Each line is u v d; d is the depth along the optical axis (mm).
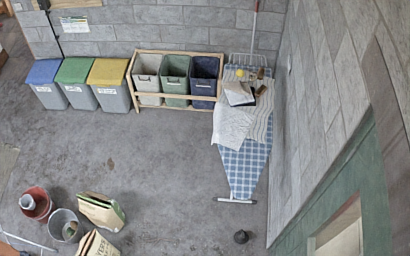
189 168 3041
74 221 2612
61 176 2970
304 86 1851
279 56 2902
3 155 3076
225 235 2682
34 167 3015
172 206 2830
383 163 782
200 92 3063
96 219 2411
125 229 2699
